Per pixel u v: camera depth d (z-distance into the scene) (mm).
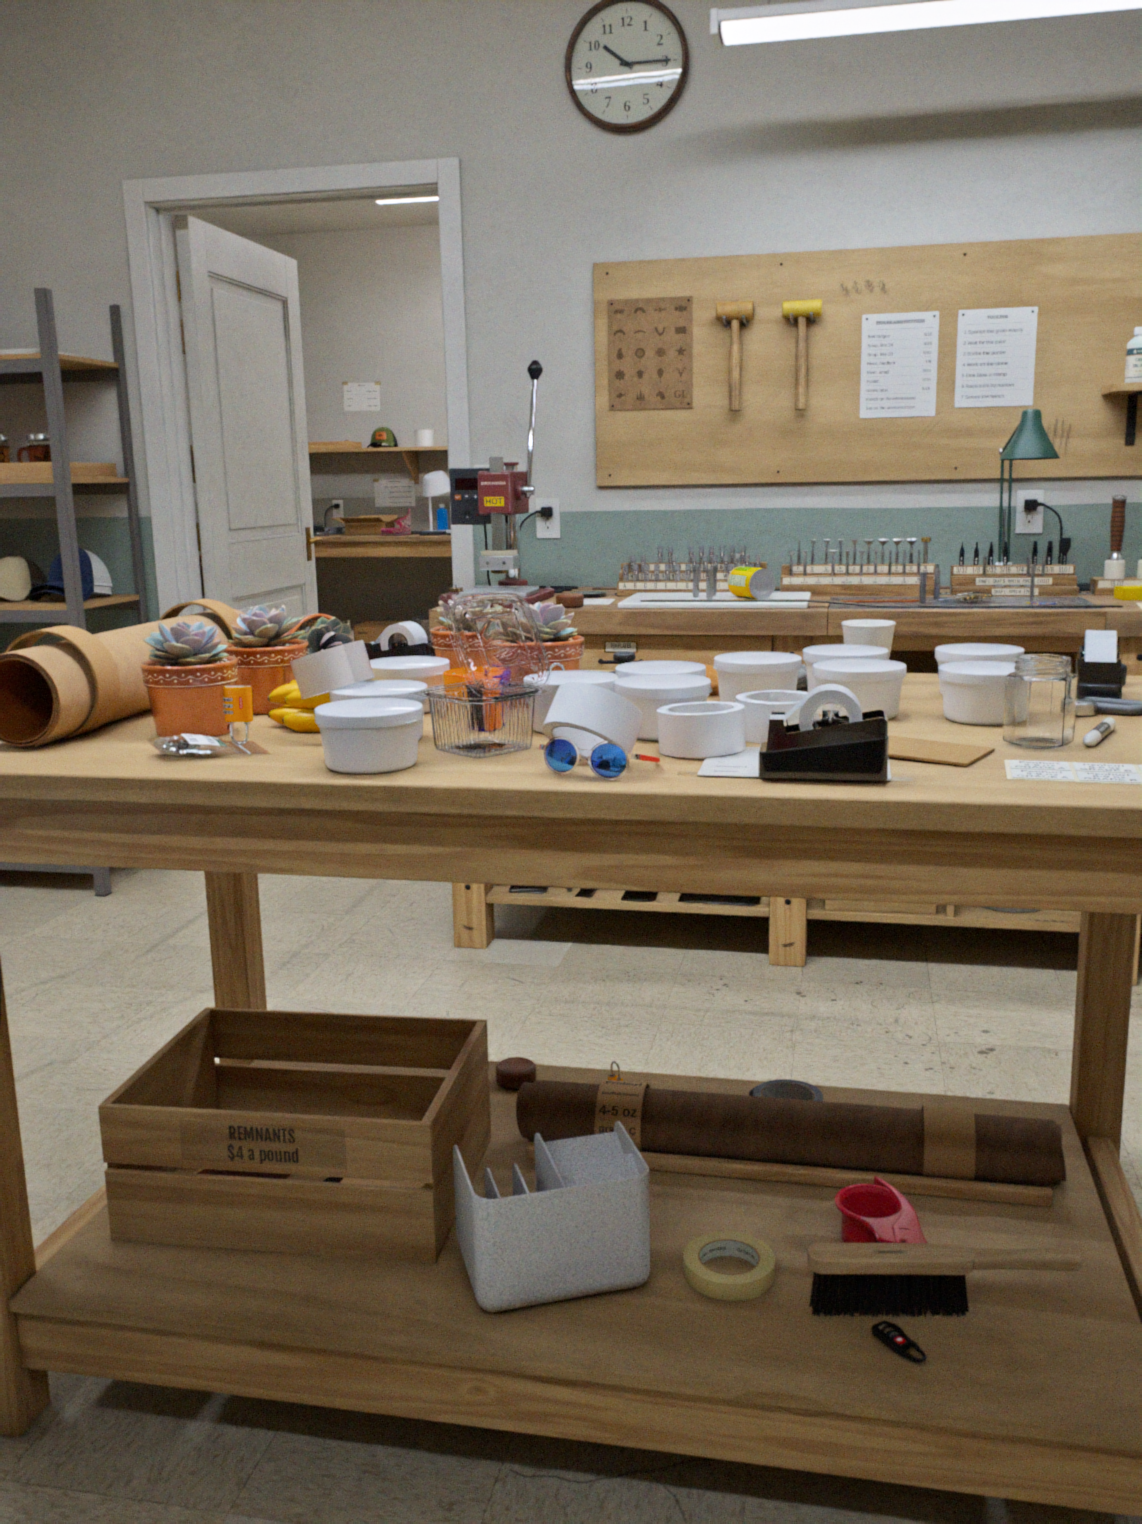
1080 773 1370
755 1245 1726
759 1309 1633
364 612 8633
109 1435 1725
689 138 3576
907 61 3430
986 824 1272
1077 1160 1971
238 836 1492
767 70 3502
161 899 3949
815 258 3556
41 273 4035
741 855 1376
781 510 3730
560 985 3217
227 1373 1652
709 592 3247
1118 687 1751
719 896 3397
